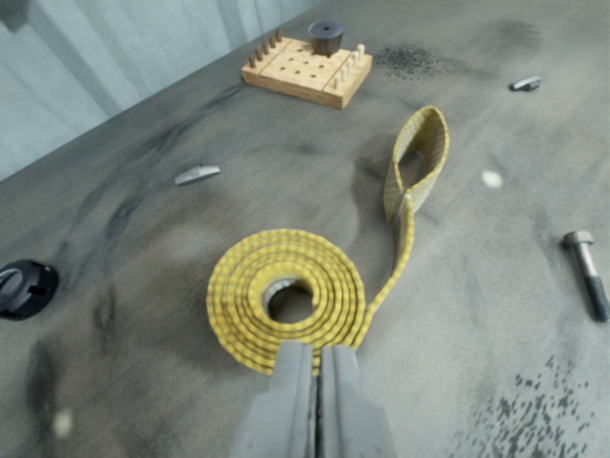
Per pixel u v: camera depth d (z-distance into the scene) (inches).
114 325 8.46
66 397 7.55
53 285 9.01
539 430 6.45
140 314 8.57
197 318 8.38
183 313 8.49
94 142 12.80
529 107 11.83
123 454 6.81
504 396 6.84
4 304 8.06
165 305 8.66
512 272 8.36
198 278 9.03
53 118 13.79
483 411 6.72
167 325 8.34
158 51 15.16
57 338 8.38
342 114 12.45
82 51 12.19
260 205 10.29
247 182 10.89
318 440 2.26
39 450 6.96
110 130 13.14
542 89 12.35
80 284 9.23
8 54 11.30
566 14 15.37
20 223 10.74
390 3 17.36
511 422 6.57
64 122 14.18
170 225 10.15
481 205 9.60
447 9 16.50
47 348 8.25
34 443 7.05
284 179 10.82
